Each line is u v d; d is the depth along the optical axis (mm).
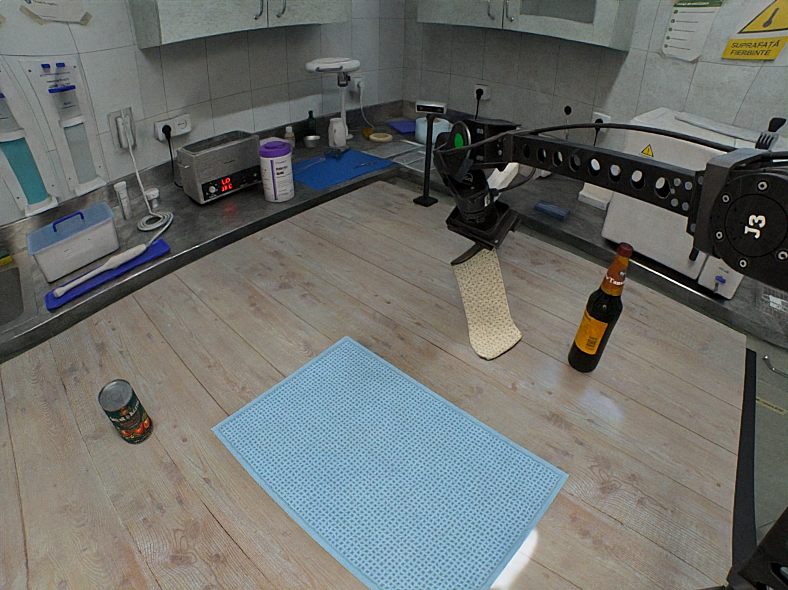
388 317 904
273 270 1044
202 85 1475
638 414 679
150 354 788
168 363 771
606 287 667
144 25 1066
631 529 500
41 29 979
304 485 580
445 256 1107
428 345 836
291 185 1373
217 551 480
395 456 628
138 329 848
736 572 246
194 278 1012
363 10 1848
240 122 1694
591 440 642
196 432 646
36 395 663
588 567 462
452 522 535
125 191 1253
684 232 967
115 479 547
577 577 452
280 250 1123
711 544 469
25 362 733
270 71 1674
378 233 1202
